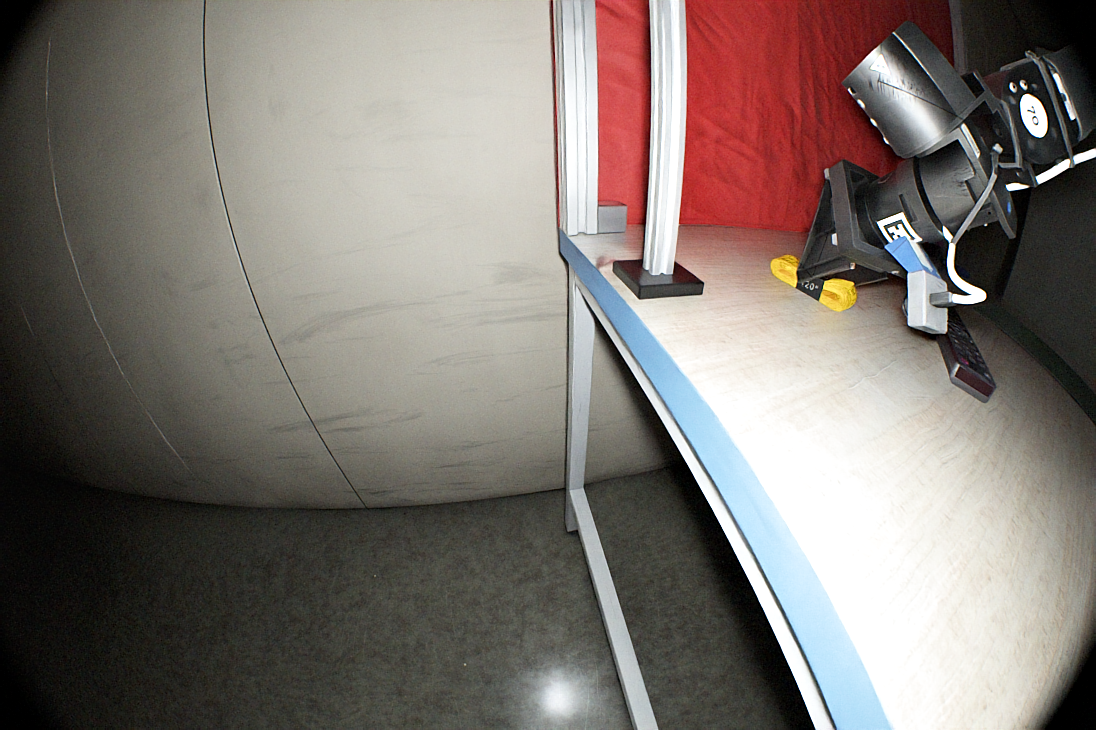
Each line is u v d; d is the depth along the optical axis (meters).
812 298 0.266
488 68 0.388
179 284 0.442
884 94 0.090
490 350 0.662
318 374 0.623
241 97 0.311
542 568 0.762
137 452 0.636
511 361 0.684
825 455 0.126
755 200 0.458
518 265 0.576
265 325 0.544
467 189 0.490
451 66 0.377
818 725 0.063
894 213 0.142
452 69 0.380
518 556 0.790
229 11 0.208
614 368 0.737
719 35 0.309
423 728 0.425
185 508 0.775
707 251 0.365
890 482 0.105
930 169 0.099
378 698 0.467
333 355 0.607
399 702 0.468
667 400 0.209
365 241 0.503
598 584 0.537
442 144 0.444
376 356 0.626
